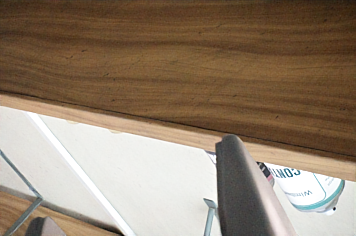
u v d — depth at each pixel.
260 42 0.890
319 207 0.936
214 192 1.564
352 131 0.707
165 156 1.586
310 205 0.935
